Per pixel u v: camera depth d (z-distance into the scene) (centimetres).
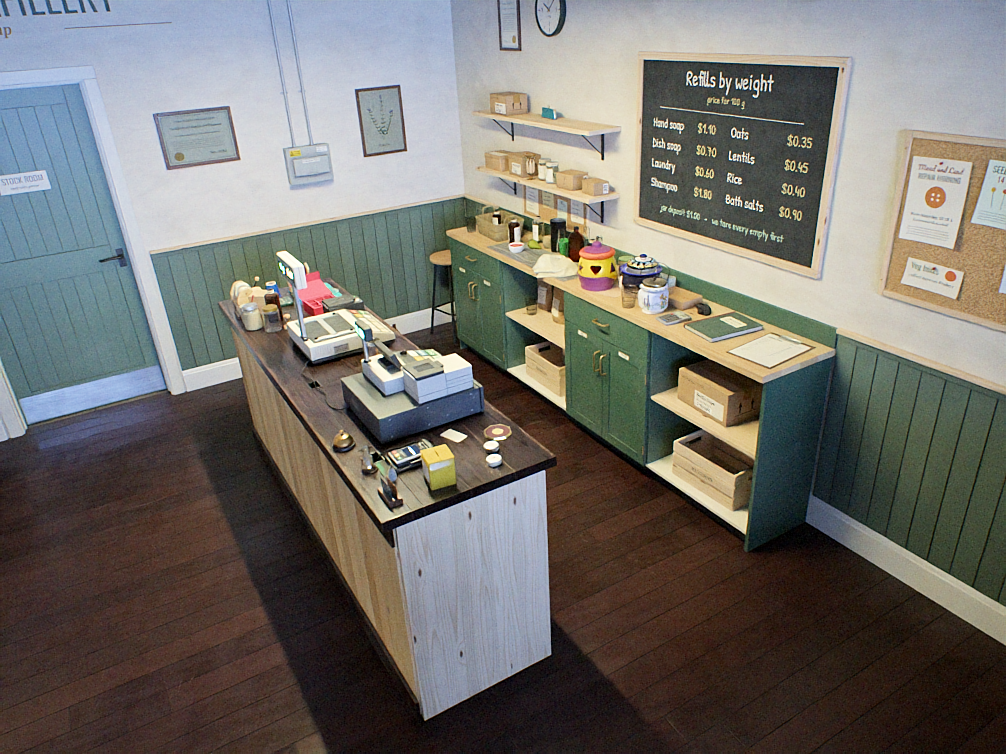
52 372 483.7
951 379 276.3
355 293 560.8
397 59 514.3
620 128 399.4
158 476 425.0
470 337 538.7
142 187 462.0
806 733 257.0
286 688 285.8
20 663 304.1
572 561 342.2
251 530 375.5
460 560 249.3
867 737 254.4
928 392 286.3
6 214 439.8
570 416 457.4
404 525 231.3
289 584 338.2
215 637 311.4
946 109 253.3
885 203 281.5
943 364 278.3
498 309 486.6
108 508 399.2
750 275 349.3
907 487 305.9
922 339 283.6
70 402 495.0
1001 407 263.7
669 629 302.4
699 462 361.3
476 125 534.1
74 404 496.8
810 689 273.0
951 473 287.2
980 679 273.1
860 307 303.1
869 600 311.0
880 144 276.9
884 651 286.8
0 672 300.3
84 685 292.1
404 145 537.4
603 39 392.8
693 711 267.2
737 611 309.3
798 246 319.7
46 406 488.3
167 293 491.3
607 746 256.5
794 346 321.5
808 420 327.9
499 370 525.8
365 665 293.8
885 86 269.3
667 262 397.2
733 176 340.2
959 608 299.5
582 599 320.2
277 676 291.2
